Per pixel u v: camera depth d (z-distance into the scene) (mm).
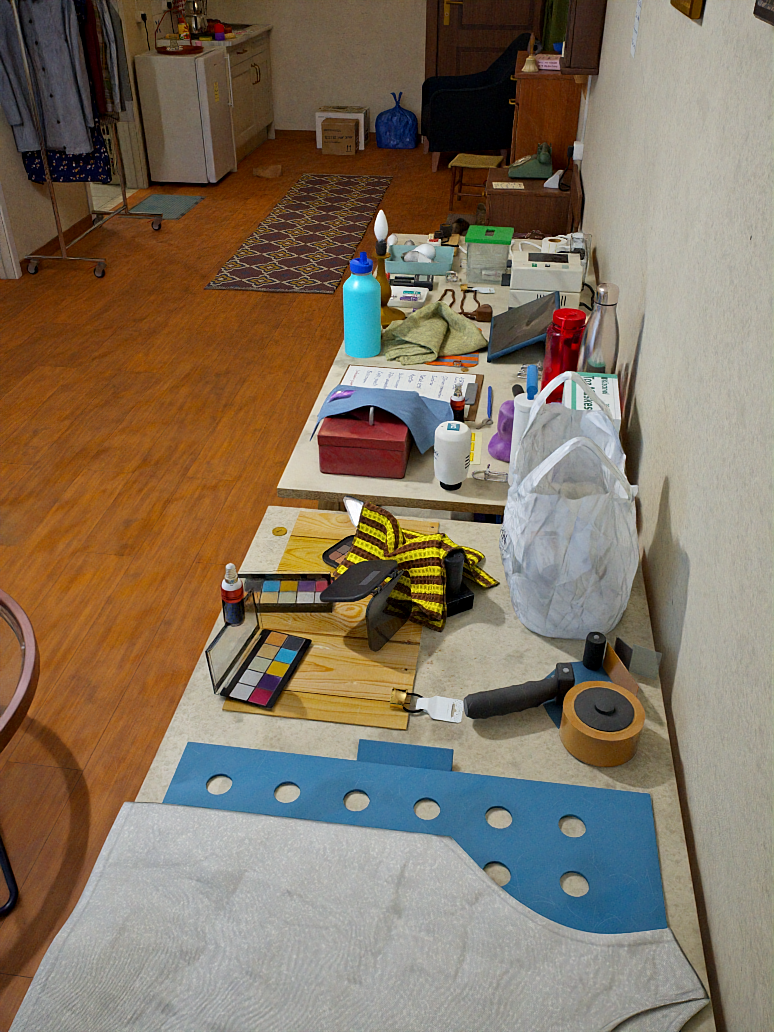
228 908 963
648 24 2052
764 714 848
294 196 6254
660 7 1886
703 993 889
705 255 1262
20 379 3814
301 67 7546
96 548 2799
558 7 4734
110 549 2795
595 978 899
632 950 921
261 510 2978
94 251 5257
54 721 2200
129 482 3124
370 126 7730
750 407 977
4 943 1726
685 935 948
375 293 2098
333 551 1503
